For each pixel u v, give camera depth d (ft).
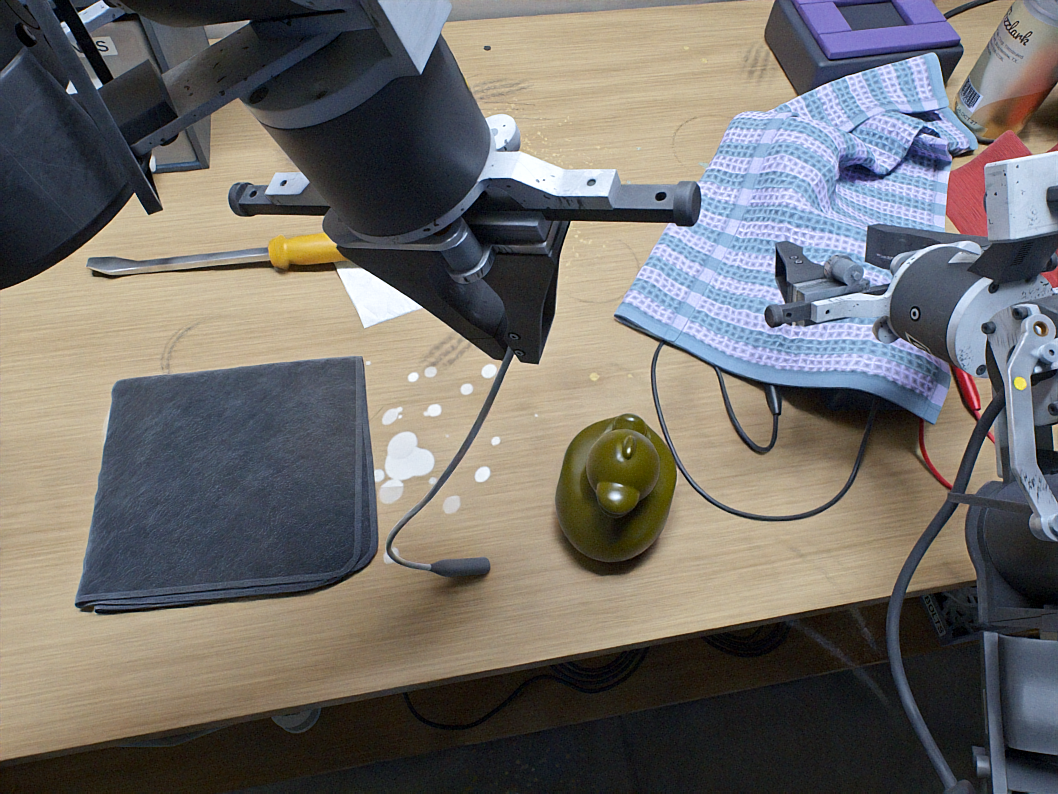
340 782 4.023
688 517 1.677
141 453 1.659
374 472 1.693
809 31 2.327
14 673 1.453
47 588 1.536
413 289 0.978
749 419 1.808
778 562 1.635
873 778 4.153
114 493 1.609
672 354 1.890
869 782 4.143
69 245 0.585
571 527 1.546
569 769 4.105
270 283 1.941
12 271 0.576
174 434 1.684
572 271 2.007
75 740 1.401
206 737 3.324
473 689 3.474
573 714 3.441
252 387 1.753
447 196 0.750
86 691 1.444
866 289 1.426
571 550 1.627
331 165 0.693
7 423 1.712
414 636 1.522
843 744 4.232
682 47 2.496
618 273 2.011
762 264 1.973
